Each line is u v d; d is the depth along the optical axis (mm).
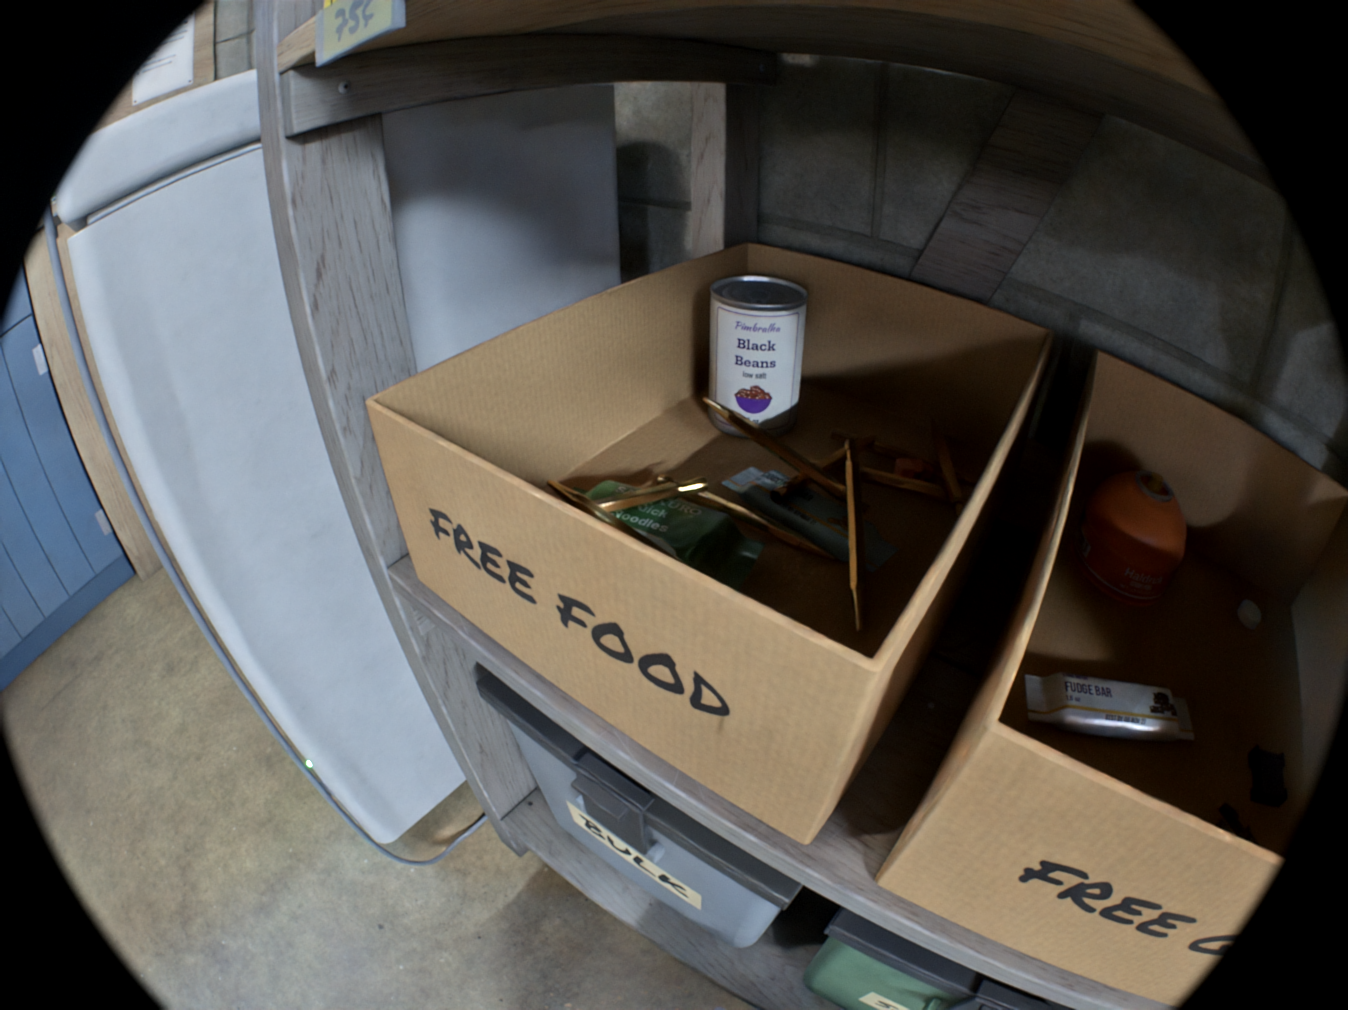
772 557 399
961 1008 283
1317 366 291
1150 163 332
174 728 808
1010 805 165
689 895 484
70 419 810
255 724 842
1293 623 314
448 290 484
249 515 408
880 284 483
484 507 278
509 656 347
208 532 380
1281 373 326
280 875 648
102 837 600
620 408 494
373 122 264
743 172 545
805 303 457
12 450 689
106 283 243
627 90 614
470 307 510
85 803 637
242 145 294
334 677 532
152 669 900
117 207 236
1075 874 158
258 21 188
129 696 841
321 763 550
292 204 251
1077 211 406
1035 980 187
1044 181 397
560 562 258
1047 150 378
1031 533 425
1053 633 339
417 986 560
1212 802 225
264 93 216
